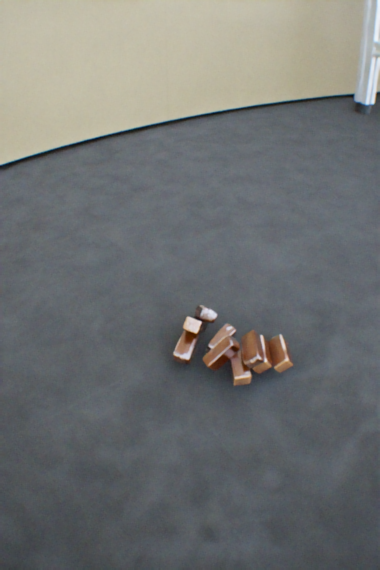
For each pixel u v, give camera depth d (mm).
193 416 362
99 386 386
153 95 905
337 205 663
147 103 909
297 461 323
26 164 813
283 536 272
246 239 581
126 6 741
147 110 920
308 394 378
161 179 732
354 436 339
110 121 883
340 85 1229
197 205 656
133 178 737
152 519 285
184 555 262
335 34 1092
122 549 264
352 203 670
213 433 348
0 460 317
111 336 438
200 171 758
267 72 1044
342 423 350
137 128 962
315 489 302
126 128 916
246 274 520
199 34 872
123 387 386
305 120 1030
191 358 391
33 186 726
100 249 563
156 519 285
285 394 379
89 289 498
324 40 1083
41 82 742
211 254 553
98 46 764
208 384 389
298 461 323
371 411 358
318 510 287
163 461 326
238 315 463
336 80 1206
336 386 383
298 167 780
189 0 805
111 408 367
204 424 355
